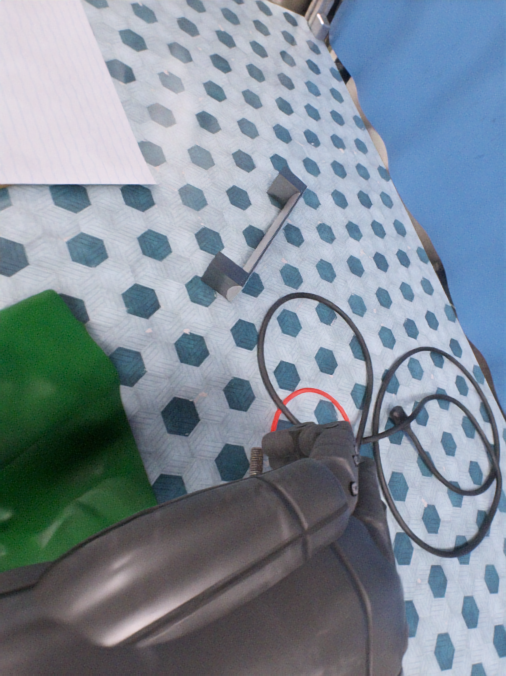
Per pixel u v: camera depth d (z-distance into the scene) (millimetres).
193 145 261
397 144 402
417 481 269
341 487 69
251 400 217
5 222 177
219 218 251
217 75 301
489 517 293
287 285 264
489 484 306
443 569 254
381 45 391
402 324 323
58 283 181
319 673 52
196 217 241
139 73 256
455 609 248
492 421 343
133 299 199
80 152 207
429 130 356
